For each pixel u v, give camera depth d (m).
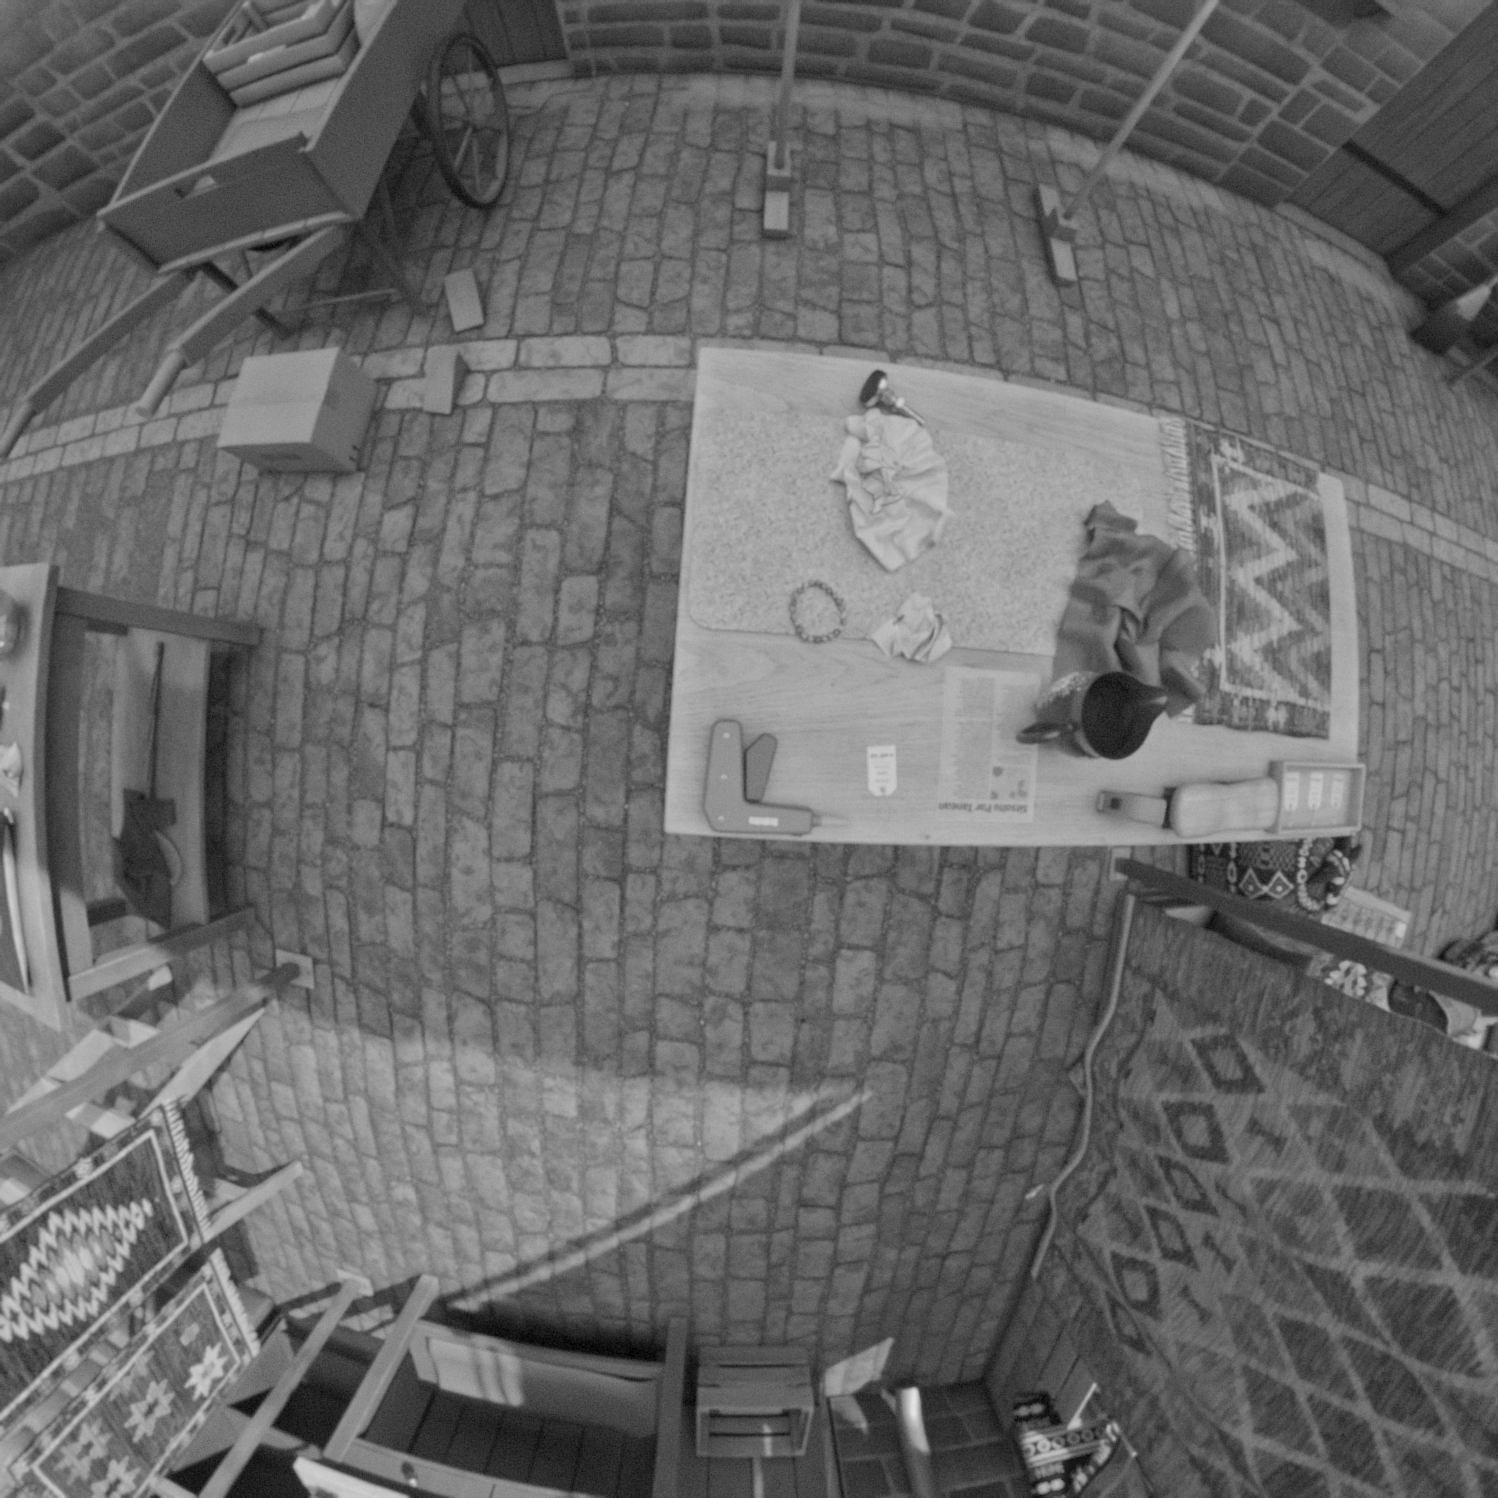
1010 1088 1.377
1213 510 0.655
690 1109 1.371
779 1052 1.377
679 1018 1.379
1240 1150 0.745
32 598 0.704
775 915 1.386
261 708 1.403
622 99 1.459
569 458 1.417
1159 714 0.532
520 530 1.415
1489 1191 0.283
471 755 1.396
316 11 0.736
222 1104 1.365
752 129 1.448
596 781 1.396
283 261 0.839
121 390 1.437
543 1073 1.379
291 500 1.418
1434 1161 0.384
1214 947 0.983
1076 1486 0.689
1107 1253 0.983
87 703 1.406
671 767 0.655
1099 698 0.622
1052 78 1.262
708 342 1.426
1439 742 1.394
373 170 0.926
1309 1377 0.388
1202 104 1.145
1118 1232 1.004
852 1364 1.343
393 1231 1.355
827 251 1.436
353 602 1.407
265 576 1.411
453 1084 1.373
